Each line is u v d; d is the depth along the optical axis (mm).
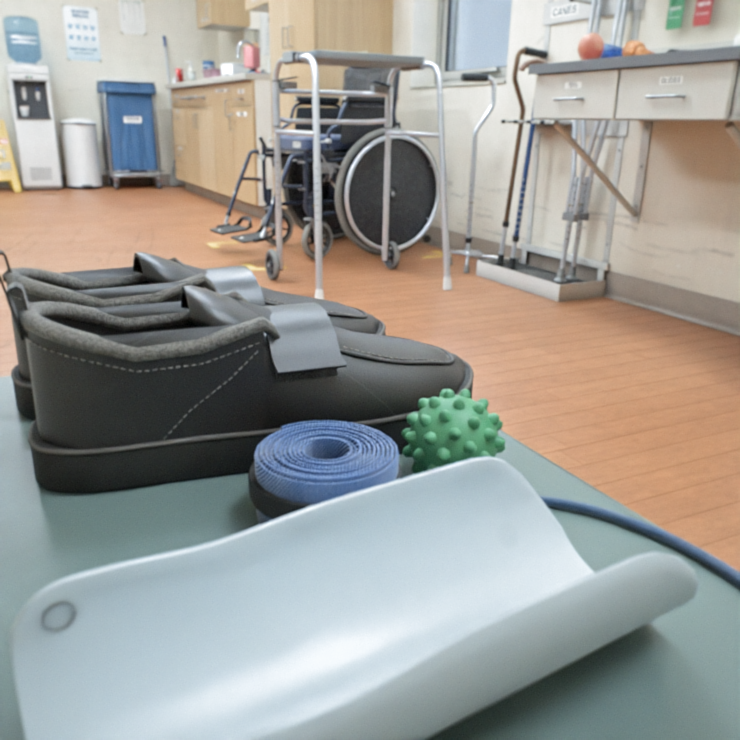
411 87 3982
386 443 391
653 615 275
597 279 2898
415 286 2998
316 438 395
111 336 393
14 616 313
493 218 3485
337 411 444
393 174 3538
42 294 482
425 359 485
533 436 1583
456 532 327
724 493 1355
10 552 358
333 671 275
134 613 254
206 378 416
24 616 233
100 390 398
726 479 1409
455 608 310
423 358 487
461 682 216
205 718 252
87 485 411
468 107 3552
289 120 2959
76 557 355
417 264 3458
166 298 519
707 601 332
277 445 385
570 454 1501
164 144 7058
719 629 314
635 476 1413
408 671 204
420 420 403
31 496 411
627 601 254
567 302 2776
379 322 635
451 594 314
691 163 2470
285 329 437
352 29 3991
